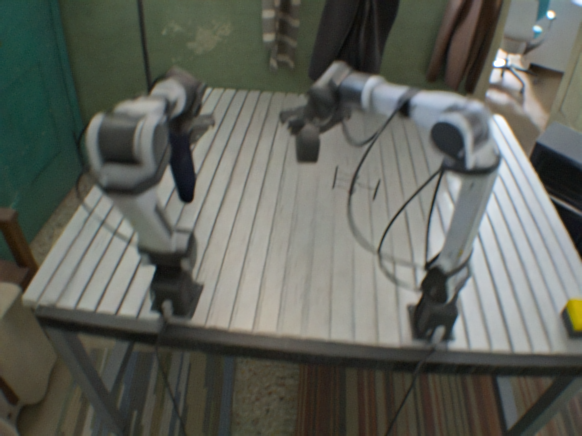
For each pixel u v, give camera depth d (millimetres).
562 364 792
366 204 1140
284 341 823
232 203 1118
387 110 692
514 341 832
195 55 1985
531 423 1051
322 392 1502
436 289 756
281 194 1156
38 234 2025
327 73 759
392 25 1726
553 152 1908
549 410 996
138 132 543
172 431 1358
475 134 608
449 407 1465
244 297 894
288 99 1579
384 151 1341
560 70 3976
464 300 910
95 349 1564
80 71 2087
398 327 868
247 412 1438
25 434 1294
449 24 1623
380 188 1195
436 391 1513
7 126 1684
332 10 1643
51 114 2010
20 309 1213
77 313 840
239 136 1367
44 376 1344
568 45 3793
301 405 1461
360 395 1497
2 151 1681
